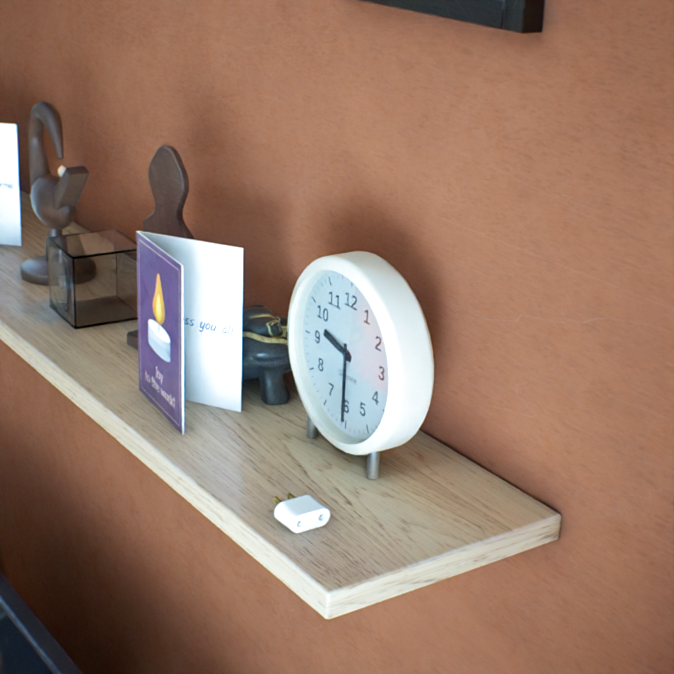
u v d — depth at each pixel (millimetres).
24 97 1779
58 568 1983
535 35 940
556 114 936
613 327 925
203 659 1599
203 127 1372
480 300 1043
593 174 916
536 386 1004
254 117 1283
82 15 1578
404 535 960
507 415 1039
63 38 1637
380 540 952
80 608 1933
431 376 1000
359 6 1110
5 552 2194
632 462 931
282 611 1407
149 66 1452
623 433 934
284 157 1250
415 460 1078
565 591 1015
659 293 883
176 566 1617
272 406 1169
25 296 1417
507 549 974
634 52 865
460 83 1018
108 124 1566
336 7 1138
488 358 1047
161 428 1116
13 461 2074
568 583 1011
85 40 1583
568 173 937
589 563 987
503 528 976
